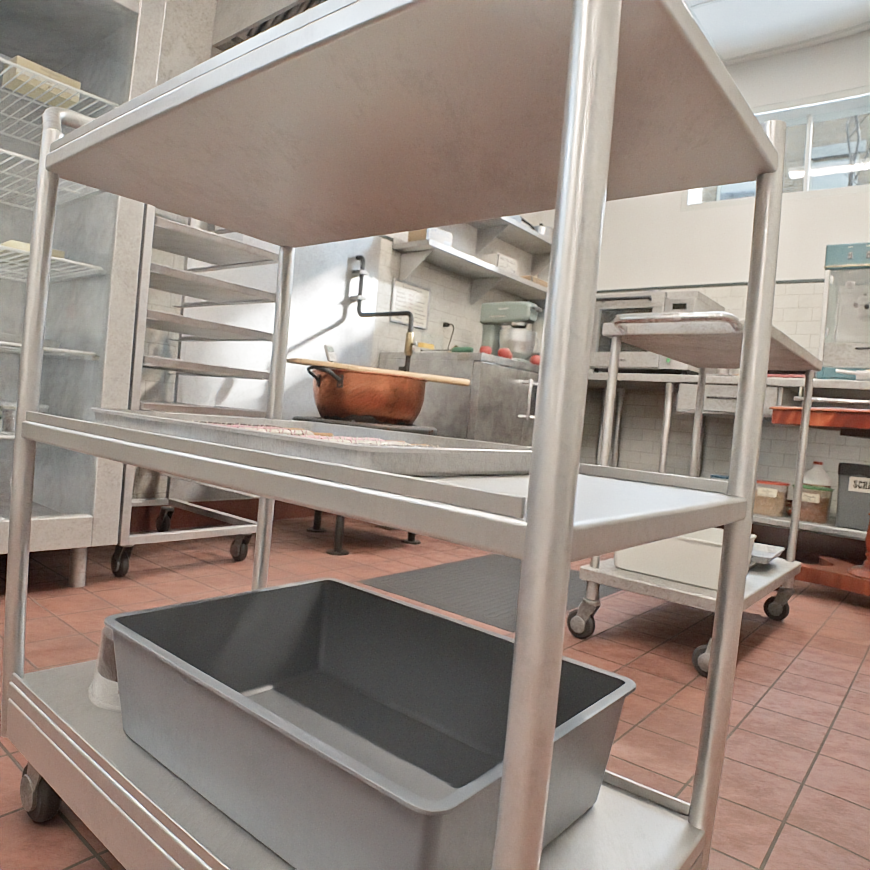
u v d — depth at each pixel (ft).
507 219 13.106
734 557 2.048
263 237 3.424
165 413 2.697
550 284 1.115
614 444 14.147
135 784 1.986
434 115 1.860
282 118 1.968
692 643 6.027
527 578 1.114
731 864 2.840
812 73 12.147
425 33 1.456
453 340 13.532
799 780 3.618
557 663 1.111
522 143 1.993
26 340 2.628
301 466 1.530
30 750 2.494
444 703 2.625
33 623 5.013
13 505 2.643
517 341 12.428
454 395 10.715
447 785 2.213
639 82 1.575
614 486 2.011
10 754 3.192
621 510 1.408
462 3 1.333
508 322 12.724
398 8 1.380
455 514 1.229
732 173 2.060
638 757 3.794
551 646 1.100
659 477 2.254
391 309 11.997
